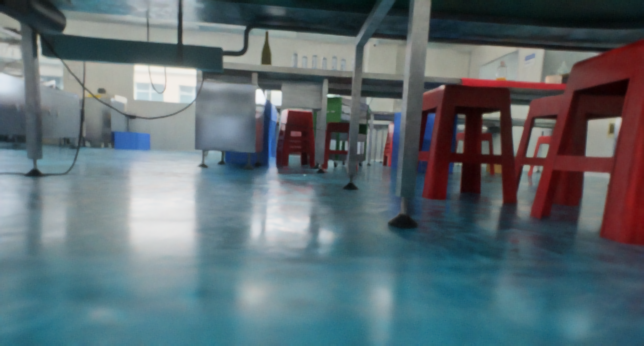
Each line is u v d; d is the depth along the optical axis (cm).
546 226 100.7
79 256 55.1
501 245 75.4
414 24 84.3
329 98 417.9
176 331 34.5
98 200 105.9
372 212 107.8
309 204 117.2
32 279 45.7
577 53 681.9
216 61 166.1
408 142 86.7
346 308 41.0
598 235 92.1
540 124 566.4
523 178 369.6
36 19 122.3
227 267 52.8
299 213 99.7
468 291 48.4
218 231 74.5
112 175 182.1
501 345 35.0
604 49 179.3
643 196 83.9
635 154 85.0
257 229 77.8
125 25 846.3
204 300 41.4
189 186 151.1
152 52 163.9
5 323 35.3
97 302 39.9
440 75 908.3
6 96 456.3
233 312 38.7
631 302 48.5
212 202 111.8
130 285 44.9
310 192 151.0
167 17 169.8
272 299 42.4
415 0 83.9
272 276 49.8
